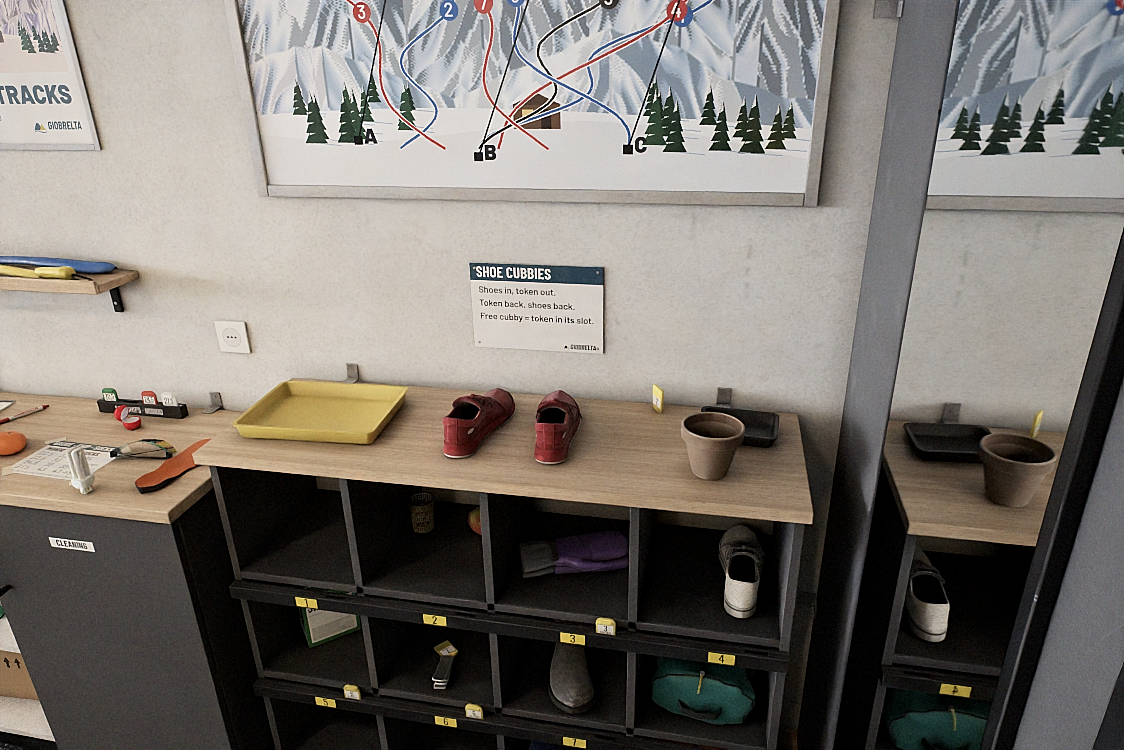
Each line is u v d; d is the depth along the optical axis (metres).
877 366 1.311
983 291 0.762
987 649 0.691
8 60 1.723
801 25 1.361
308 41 1.554
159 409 1.924
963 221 0.840
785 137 1.439
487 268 1.677
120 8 1.622
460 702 1.702
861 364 1.454
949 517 0.822
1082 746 0.546
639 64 1.442
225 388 1.964
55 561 1.676
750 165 1.472
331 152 1.638
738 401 1.684
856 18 1.350
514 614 1.740
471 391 1.786
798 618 1.878
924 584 0.897
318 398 1.758
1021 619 0.624
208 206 1.765
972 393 0.775
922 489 0.931
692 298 1.613
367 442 1.547
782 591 1.473
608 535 1.694
